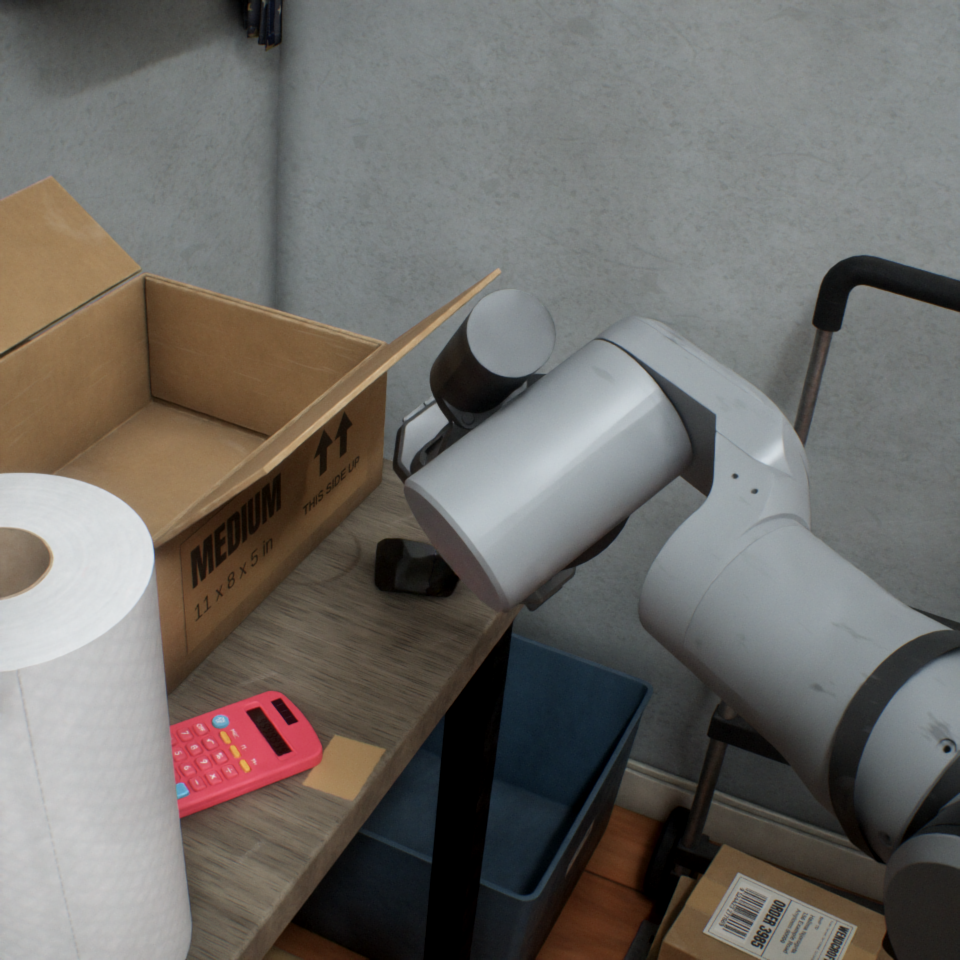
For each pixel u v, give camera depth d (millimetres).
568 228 1472
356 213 1586
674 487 1580
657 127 1366
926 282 1127
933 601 1497
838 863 1743
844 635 402
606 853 1795
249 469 674
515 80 1409
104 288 921
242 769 698
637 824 1844
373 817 1814
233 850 660
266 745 713
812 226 1345
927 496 1436
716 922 1394
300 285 1677
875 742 380
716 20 1280
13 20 1096
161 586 707
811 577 420
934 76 1211
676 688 1733
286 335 915
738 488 449
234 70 1446
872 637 398
